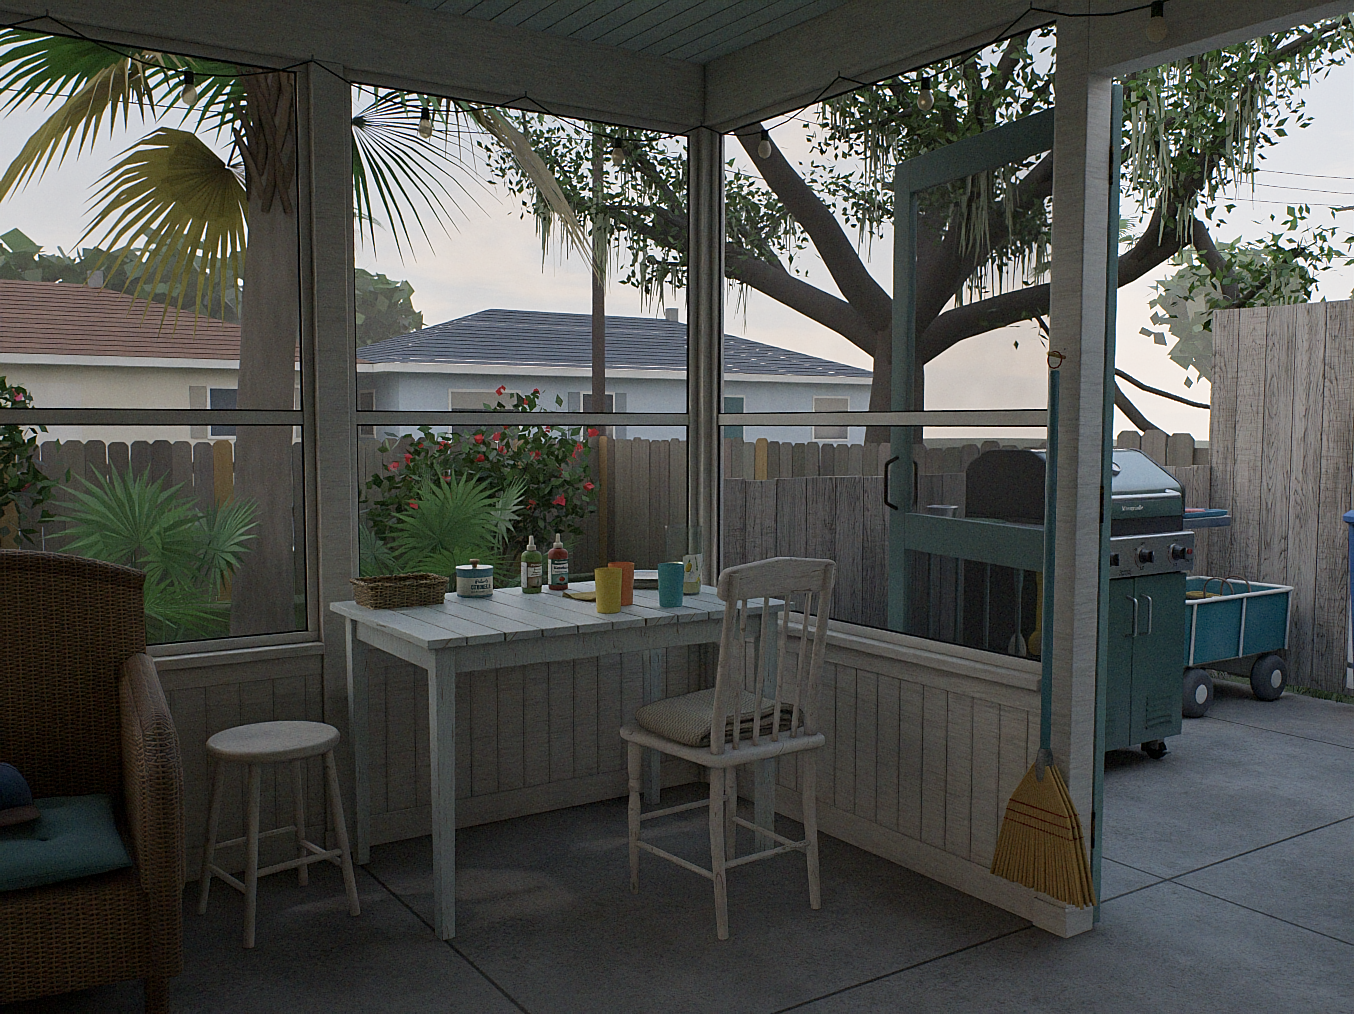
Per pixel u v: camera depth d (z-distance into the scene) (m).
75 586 2.963
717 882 2.922
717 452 4.128
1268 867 3.405
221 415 3.288
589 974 2.736
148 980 2.507
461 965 2.781
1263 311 5.645
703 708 3.116
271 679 3.381
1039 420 2.991
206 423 3.268
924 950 2.864
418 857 3.474
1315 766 4.415
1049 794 2.890
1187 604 5.032
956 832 3.242
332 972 2.744
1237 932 2.968
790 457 8.616
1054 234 2.882
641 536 10.319
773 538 4.414
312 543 3.440
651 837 3.645
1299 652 5.566
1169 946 2.888
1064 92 2.842
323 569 3.428
